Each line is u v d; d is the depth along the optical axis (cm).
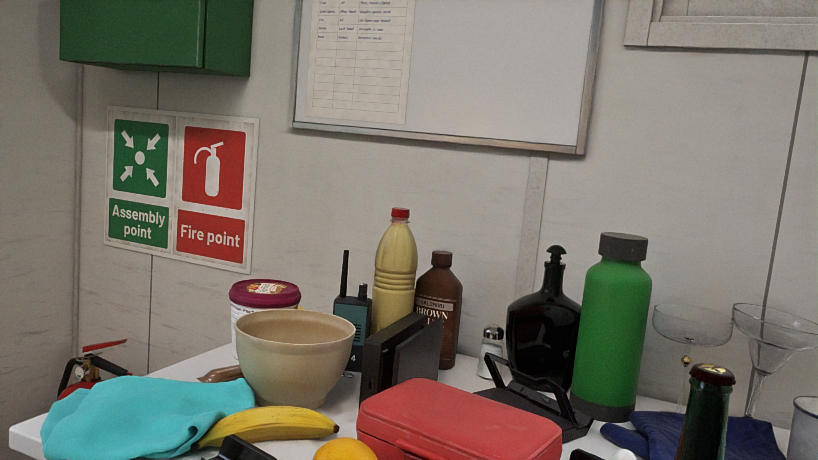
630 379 92.3
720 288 99.2
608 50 102.7
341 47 120.8
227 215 136.5
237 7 125.3
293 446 77.6
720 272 99.0
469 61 111.0
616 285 90.2
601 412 92.6
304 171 128.1
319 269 128.7
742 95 95.6
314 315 96.7
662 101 100.2
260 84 130.5
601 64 103.4
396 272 103.3
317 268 128.9
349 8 119.4
